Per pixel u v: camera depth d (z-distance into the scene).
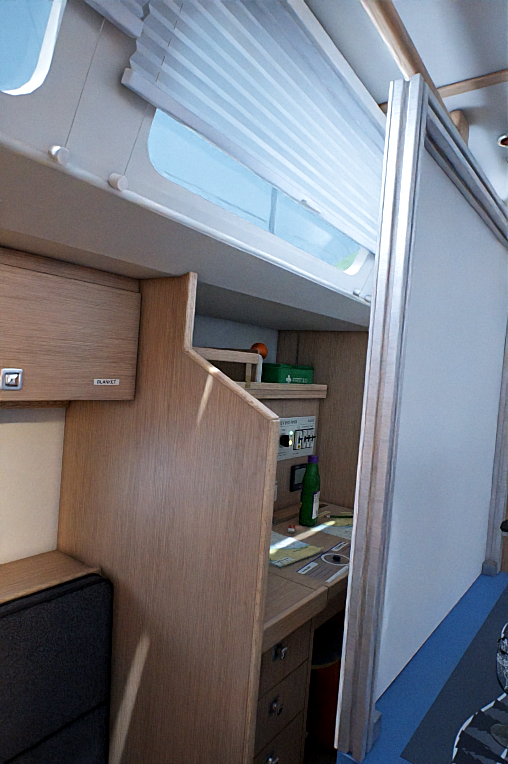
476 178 0.982
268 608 1.140
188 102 0.712
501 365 1.514
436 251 0.947
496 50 0.855
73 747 1.066
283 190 0.934
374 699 0.762
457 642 1.105
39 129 0.596
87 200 0.714
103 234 0.821
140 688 1.104
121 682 1.144
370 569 0.737
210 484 0.991
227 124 0.776
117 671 1.153
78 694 1.075
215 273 1.071
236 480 0.951
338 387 2.092
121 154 0.690
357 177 1.121
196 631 1.005
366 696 0.737
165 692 1.055
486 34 0.818
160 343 1.089
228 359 1.580
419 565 1.020
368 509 0.747
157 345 1.095
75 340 1.000
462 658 1.040
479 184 1.003
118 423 1.172
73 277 0.998
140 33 0.599
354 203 1.164
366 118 1.029
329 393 2.117
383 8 0.675
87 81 0.610
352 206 1.154
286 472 1.970
